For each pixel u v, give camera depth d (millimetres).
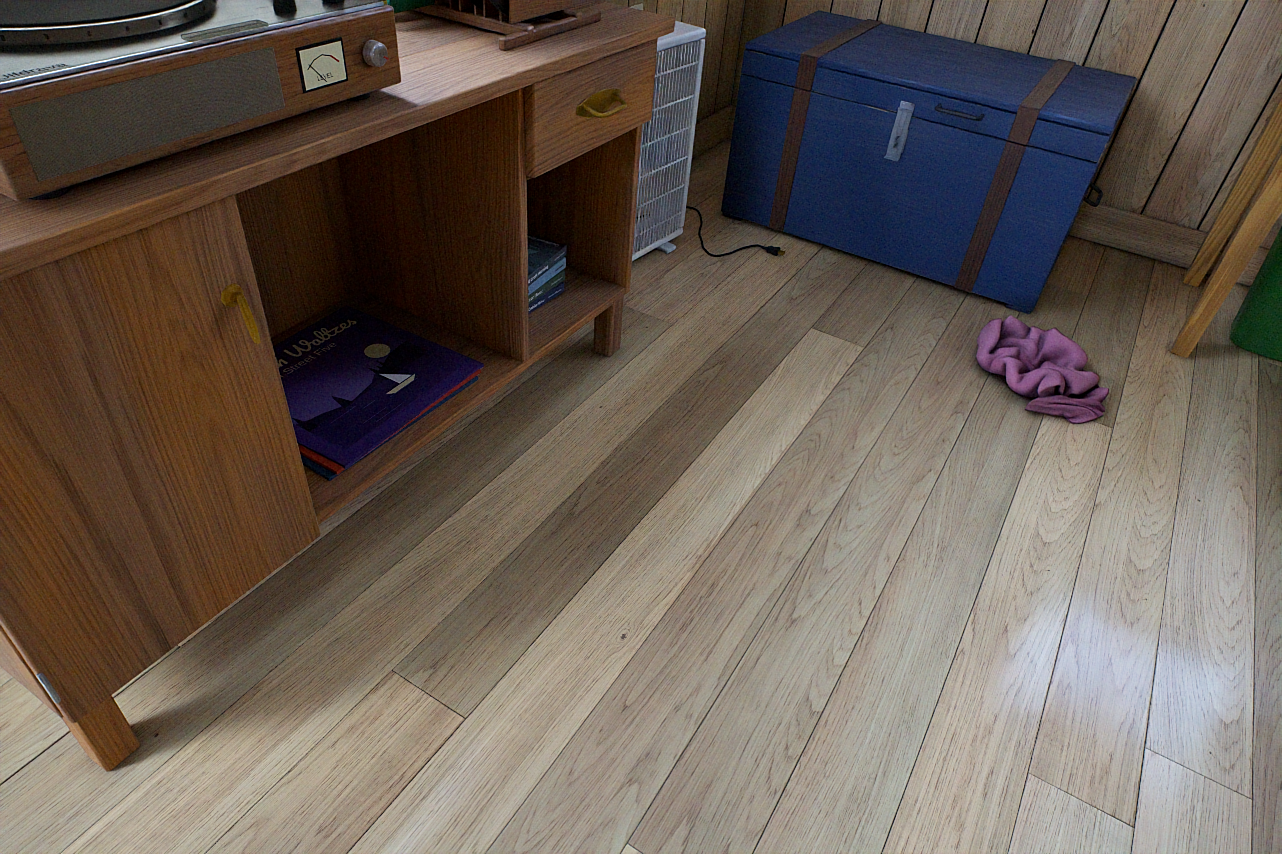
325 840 942
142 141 720
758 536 1364
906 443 1584
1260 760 1112
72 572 806
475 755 1035
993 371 1749
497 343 1433
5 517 727
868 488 1476
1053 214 1857
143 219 710
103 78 675
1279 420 1738
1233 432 1692
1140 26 2054
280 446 980
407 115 923
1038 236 1898
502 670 1132
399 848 942
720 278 2033
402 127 924
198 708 1056
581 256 1670
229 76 766
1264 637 1278
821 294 2009
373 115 902
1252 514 1500
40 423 722
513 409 1575
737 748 1068
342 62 865
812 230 2188
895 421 1635
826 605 1262
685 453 1513
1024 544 1396
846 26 2218
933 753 1084
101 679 886
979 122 1839
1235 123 2055
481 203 1278
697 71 1902
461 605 1211
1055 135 1773
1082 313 2033
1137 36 2068
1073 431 1654
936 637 1231
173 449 851
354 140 873
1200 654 1243
